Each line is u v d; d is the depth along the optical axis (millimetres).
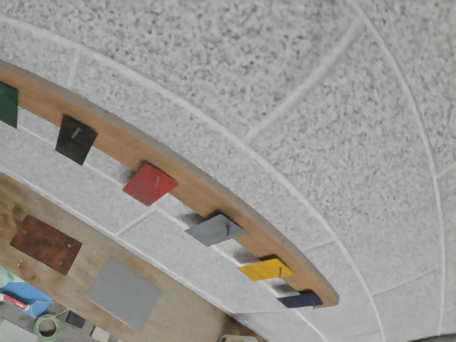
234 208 269
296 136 163
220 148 240
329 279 227
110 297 578
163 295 581
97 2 193
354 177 126
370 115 77
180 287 588
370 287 148
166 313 566
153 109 260
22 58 309
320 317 291
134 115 284
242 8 120
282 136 175
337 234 180
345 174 135
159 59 207
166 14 166
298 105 142
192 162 283
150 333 550
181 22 164
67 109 319
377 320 136
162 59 205
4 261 602
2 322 981
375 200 107
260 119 181
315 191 180
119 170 390
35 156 511
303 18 86
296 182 194
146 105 262
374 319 145
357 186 126
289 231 244
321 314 284
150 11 173
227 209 279
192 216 364
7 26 274
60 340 962
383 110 57
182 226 404
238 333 542
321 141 142
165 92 236
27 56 301
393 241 88
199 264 464
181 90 219
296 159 178
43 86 312
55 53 274
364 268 154
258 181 233
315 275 234
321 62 98
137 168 332
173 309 569
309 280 246
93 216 583
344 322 234
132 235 544
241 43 143
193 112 231
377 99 60
